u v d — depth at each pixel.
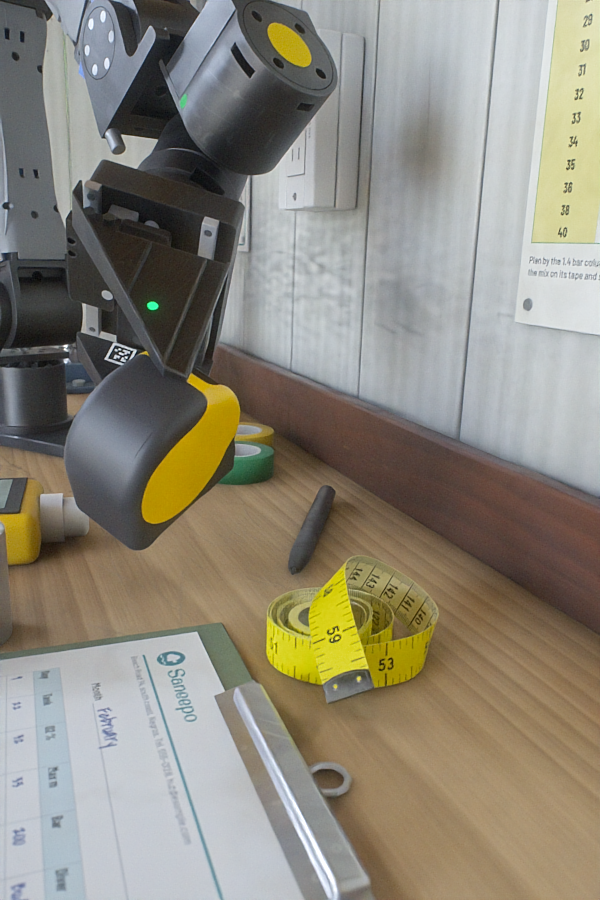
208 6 0.371
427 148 0.486
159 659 0.314
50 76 0.986
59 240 0.613
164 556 0.427
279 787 0.236
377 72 0.535
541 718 0.289
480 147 0.437
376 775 0.255
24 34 0.586
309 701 0.295
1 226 0.590
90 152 1.028
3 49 0.579
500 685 0.311
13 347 0.615
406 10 0.496
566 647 0.342
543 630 0.357
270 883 0.205
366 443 0.549
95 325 0.417
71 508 0.432
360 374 0.593
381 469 0.531
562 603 0.373
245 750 0.258
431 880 0.213
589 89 0.352
